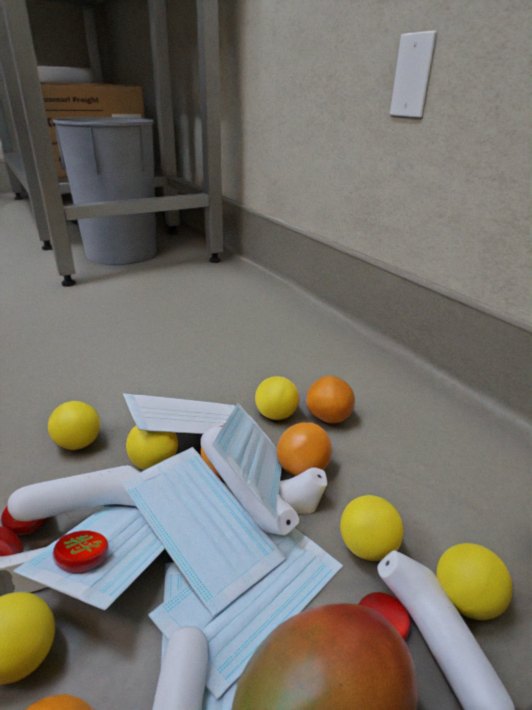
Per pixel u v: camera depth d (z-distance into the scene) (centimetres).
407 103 74.1
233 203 133.8
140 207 114.6
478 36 62.4
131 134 114.1
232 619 42.5
